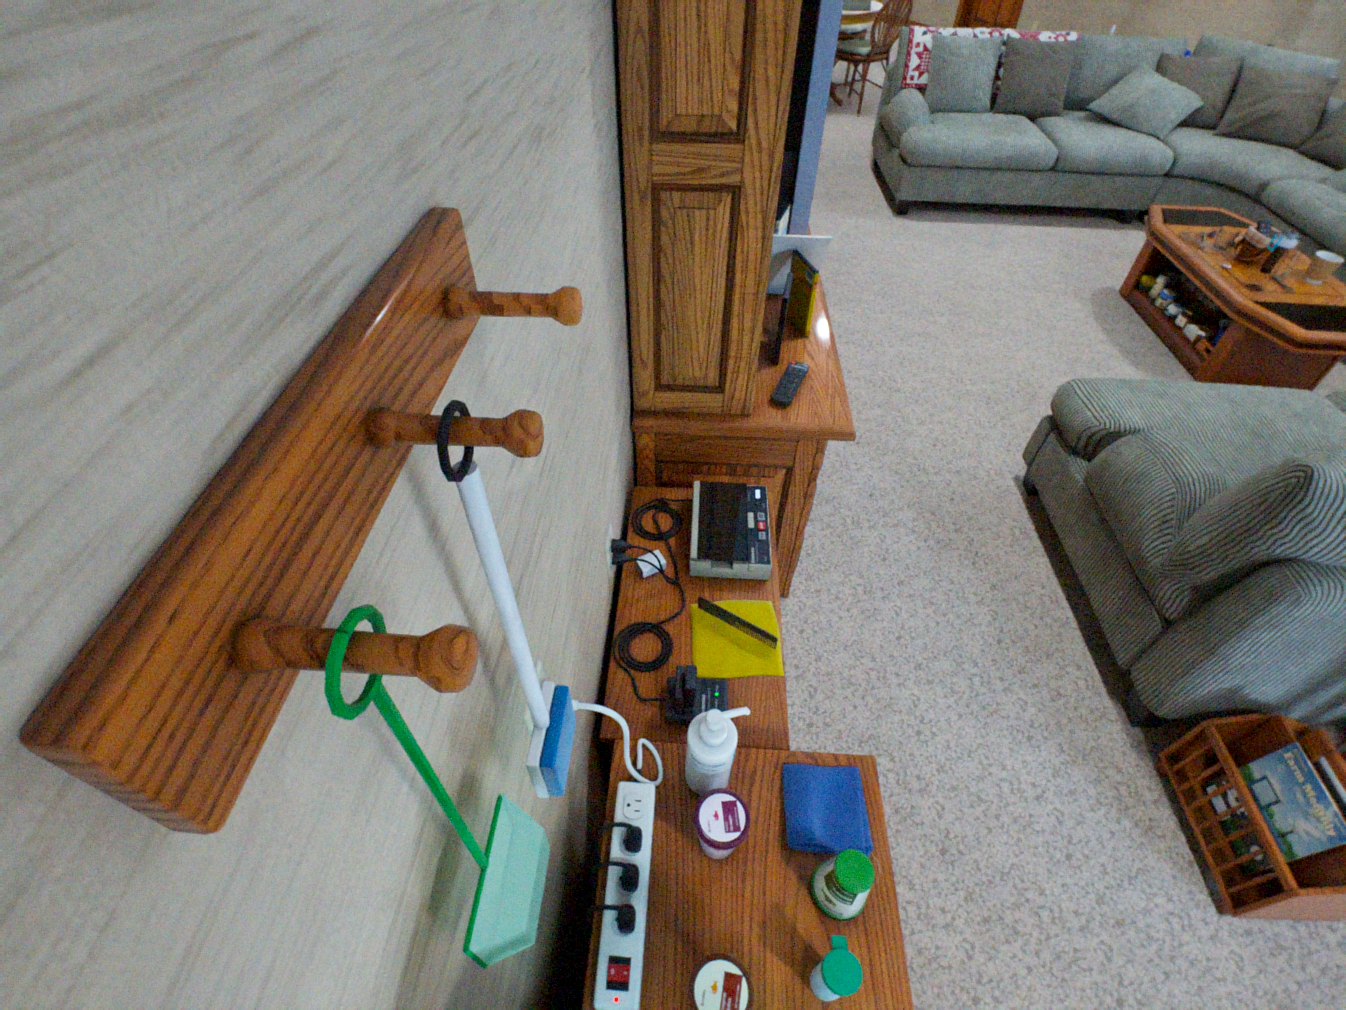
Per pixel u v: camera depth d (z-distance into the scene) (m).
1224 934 1.371
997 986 1.318
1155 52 3.942
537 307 0.345
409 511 0.361
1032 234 3.902
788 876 0.785
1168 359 2.948
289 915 0.261
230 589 0.194
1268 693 1.452
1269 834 1.287
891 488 2.357
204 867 0.212
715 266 1.241
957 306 3.282
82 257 0.160
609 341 1.122
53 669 0.157
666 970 0.719
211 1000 0.216
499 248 0.496
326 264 0.268
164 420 0.189
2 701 0.145
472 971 0.509
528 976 0.712
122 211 0.170
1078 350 2.998
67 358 0.157
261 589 0.208
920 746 1.683
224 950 0.223
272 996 0.251
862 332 3.106
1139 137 3.765
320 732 0.281
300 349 0.254
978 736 1.700
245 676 0.202
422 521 0.379
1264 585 1.278
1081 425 1.951
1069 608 1.983
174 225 0.188
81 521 0.164
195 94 0.192
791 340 1.723
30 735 0.146
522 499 0.601
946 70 3.952
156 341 0.185
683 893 0.773
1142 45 3.935
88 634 0.167
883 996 0.699
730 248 1.214
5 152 0.139
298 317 0.251
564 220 0.718
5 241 0.141
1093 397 1.977
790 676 1.830
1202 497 1.533
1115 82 4.020
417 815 0.390
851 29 6.013
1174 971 1.327
